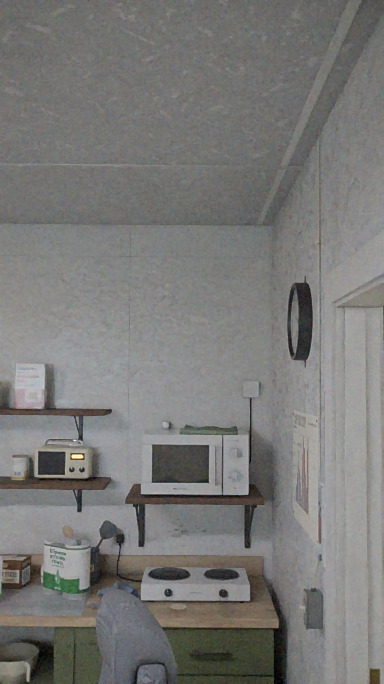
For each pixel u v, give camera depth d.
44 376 3.106
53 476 3.077
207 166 2.377
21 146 2.205
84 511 3.212
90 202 2.891
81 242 3.284
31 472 3.222
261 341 3.258
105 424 3.235
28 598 2.815
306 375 2.274
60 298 3.269
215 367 3.251
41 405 3.098
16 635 3.179
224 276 3.275
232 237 3.286
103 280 3.274
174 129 2.046
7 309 3.265
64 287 3.272
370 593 1.770
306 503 2.244
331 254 1.881
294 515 2.500
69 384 3.245
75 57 1.595
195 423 3.236
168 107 1.882
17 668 2.818
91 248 3.282
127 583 2.790
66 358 3.252
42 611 2.658
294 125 2.007
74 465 3.069
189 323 3.262
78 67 1.646
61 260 3.279
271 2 1.358
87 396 3.242
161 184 2.618
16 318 3.263
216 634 2.613
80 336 3.258
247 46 1.536
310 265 2.214
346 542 1.766
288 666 2.633
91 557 3.034
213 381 3.247
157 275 3.275
